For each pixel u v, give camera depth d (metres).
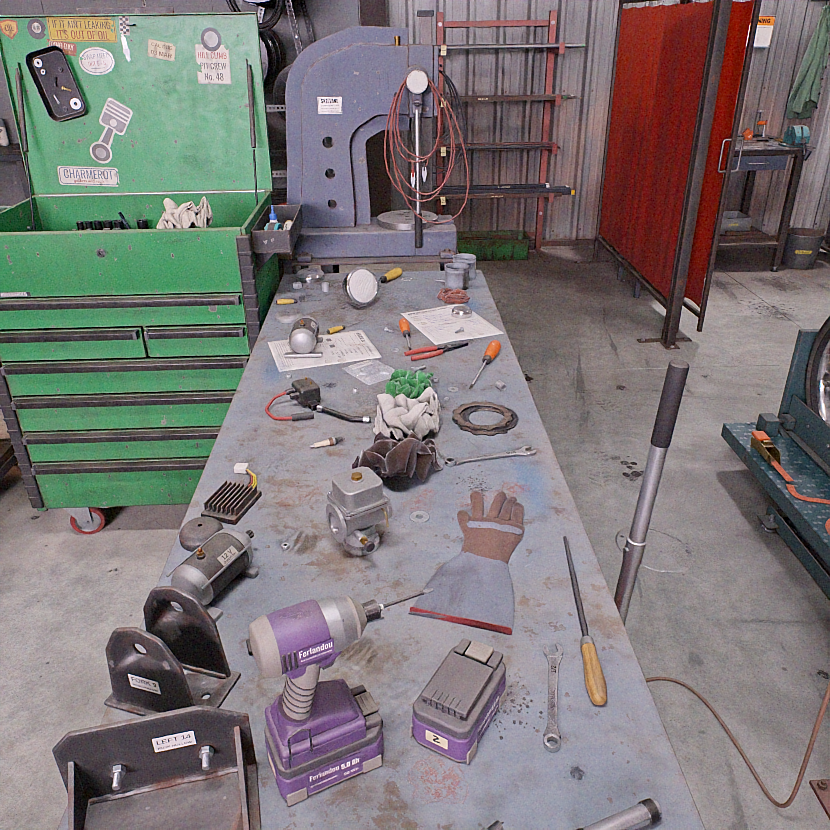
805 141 5.047
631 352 4.230
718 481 3.029
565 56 5.627
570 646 1.054
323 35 5.443
